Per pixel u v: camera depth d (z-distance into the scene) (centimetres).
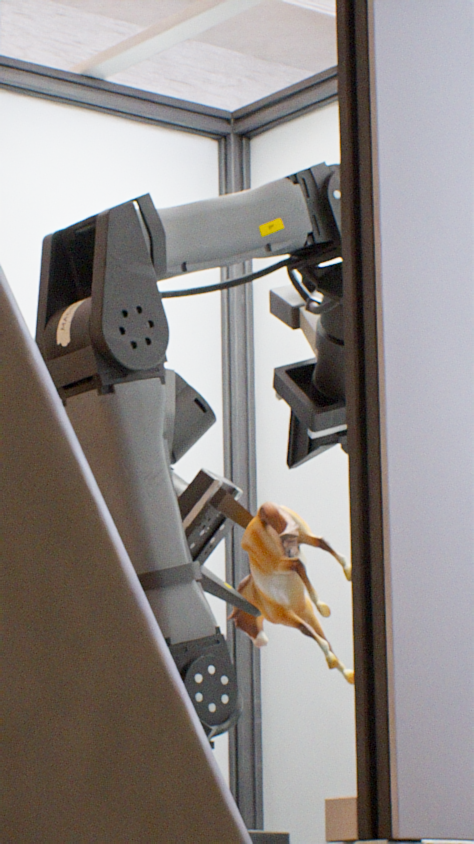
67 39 490.3
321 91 285.7
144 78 500.9
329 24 502.7
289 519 210.8
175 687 41.1
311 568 282.8
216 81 512.7
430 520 142.8
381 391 142.5
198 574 176.2
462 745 141.4
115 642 39.5
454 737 141.1
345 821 141.4
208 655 174.0
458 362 146.2
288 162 294.1
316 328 194.5
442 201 147.6
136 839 39.4
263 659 288.1
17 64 281.1
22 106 284.4
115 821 38.9
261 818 284.6
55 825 37.4
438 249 146.7
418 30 148.7
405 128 146.7
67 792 37.8
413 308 144.7
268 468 291.1
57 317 177.8
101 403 174.0
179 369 292.0
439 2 150.2
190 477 290.3
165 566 174.5
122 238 174.8
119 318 173.5
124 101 289.6
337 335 192.4
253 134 299.2
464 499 144.7
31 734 37.2
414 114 147.3
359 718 141.1
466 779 141.2
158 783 40.1
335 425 195.6
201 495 221.4
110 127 291.6
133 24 501.4
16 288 279.7
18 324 38.3
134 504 174.1
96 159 289.6
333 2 487.1
